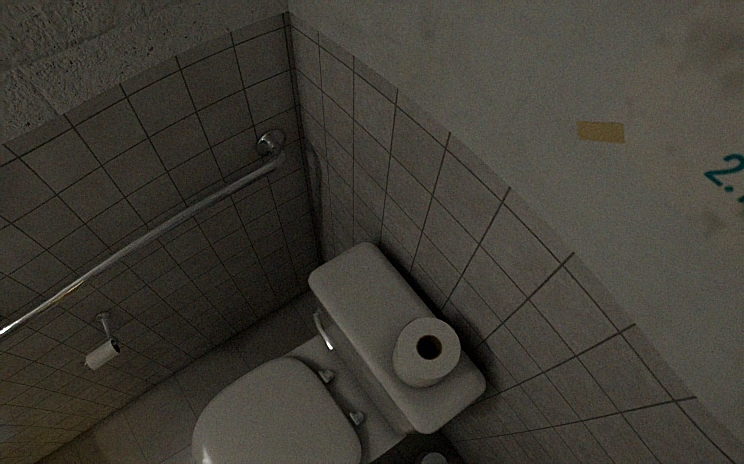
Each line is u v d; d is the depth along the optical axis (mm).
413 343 668
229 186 816
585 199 349
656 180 265
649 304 337
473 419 1028
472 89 397
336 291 817
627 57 232
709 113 208
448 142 492
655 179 266
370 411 1098
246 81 707
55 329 865
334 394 1118
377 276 833
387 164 669
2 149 488
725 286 255
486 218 516
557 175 366
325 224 1224
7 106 453
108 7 440
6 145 487
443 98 447
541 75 309
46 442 1256
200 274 1129
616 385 440
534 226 440
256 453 993
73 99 504
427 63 430
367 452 1047
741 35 182
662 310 324
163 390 1497
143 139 659
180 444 1405
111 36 471
